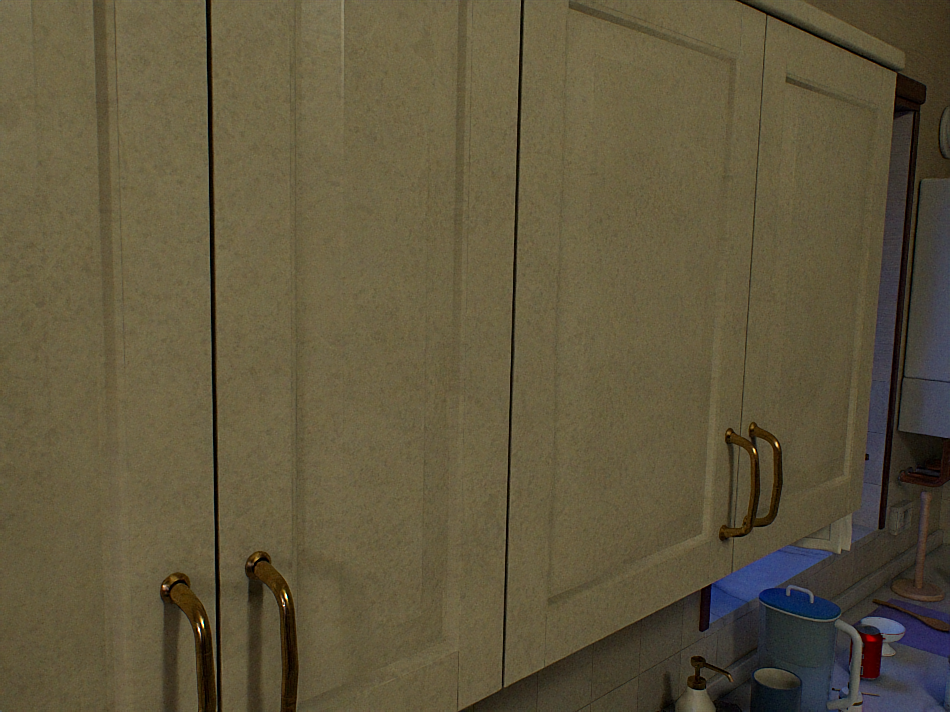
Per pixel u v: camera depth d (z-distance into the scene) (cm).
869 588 247.4
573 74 83.6
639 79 90.4
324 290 65.3
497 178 76.6
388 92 67.2
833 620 172.8
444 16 71.0
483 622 81.6
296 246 63.5
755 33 106.2
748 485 117.7
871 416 251.8
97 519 55.1
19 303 49.9
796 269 121.5
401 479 72.4
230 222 58.7
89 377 53.7
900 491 263.8
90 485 54.4
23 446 50.8
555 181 82.3
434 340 73.9
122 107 52.7
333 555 68.4
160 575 57.7
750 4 104.5
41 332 50.9
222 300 58.9
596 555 94.3
